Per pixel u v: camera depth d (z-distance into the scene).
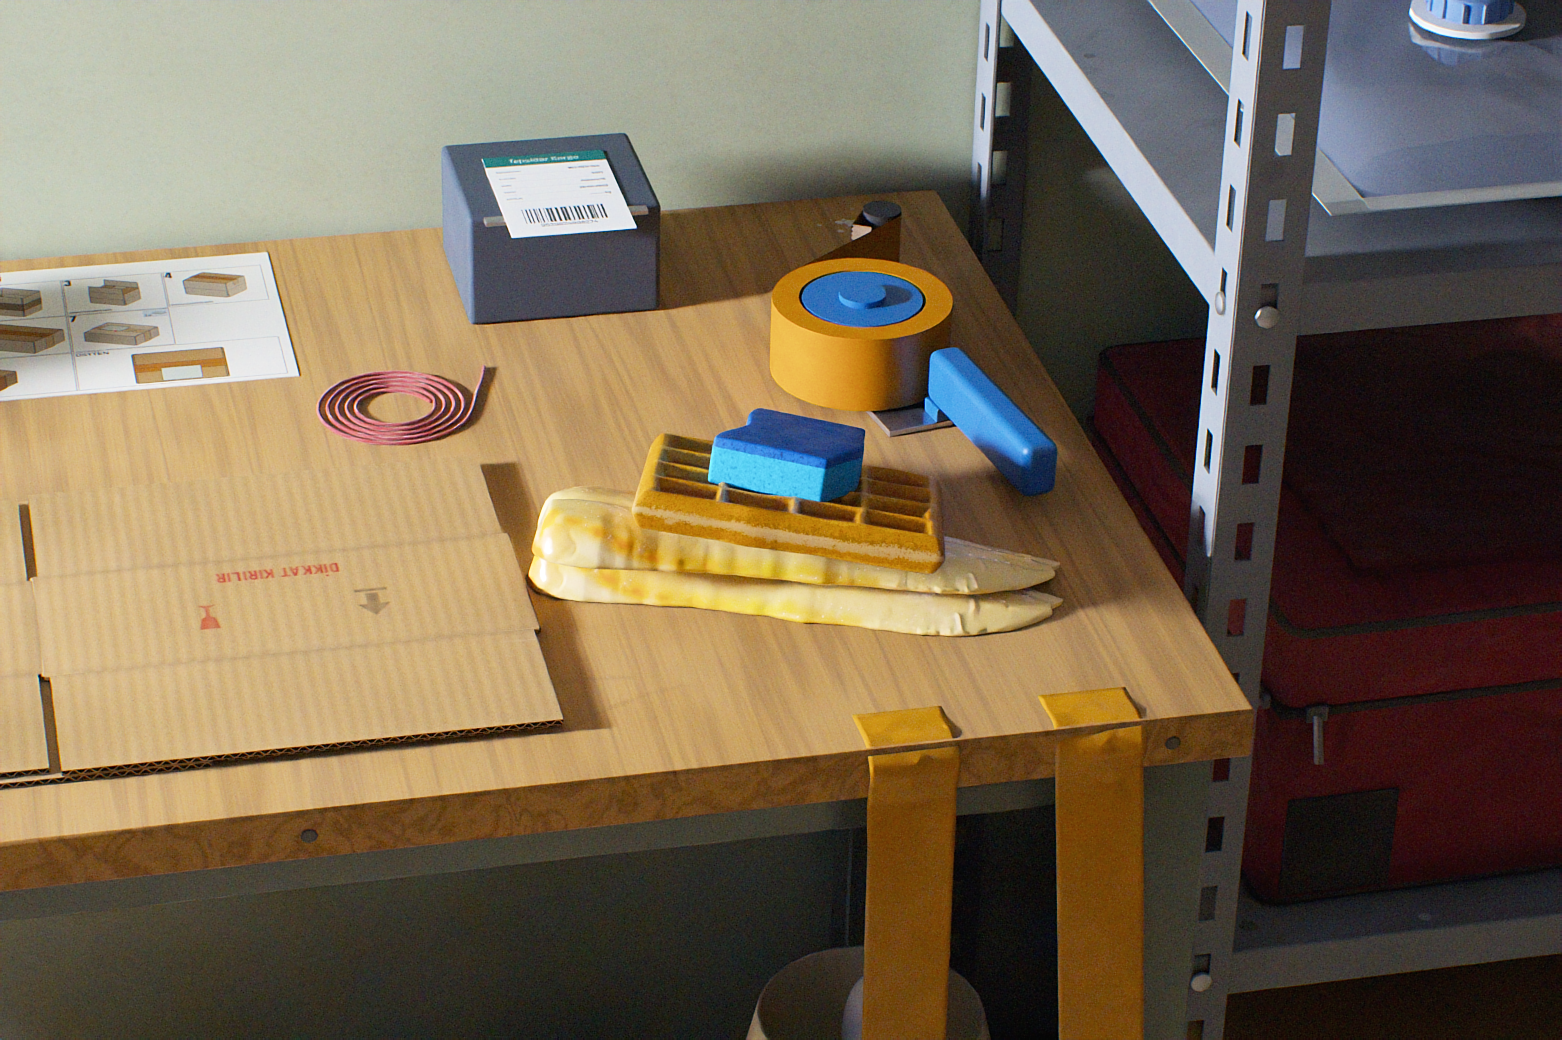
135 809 1.909
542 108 2.468
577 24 2.444
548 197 2.355
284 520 2.143
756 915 2.837
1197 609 2.169
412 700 1.986
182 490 2.170
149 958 2.736
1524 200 2.162
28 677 1.998
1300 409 2.444
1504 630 2.265
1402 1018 2.508
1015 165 2.559
